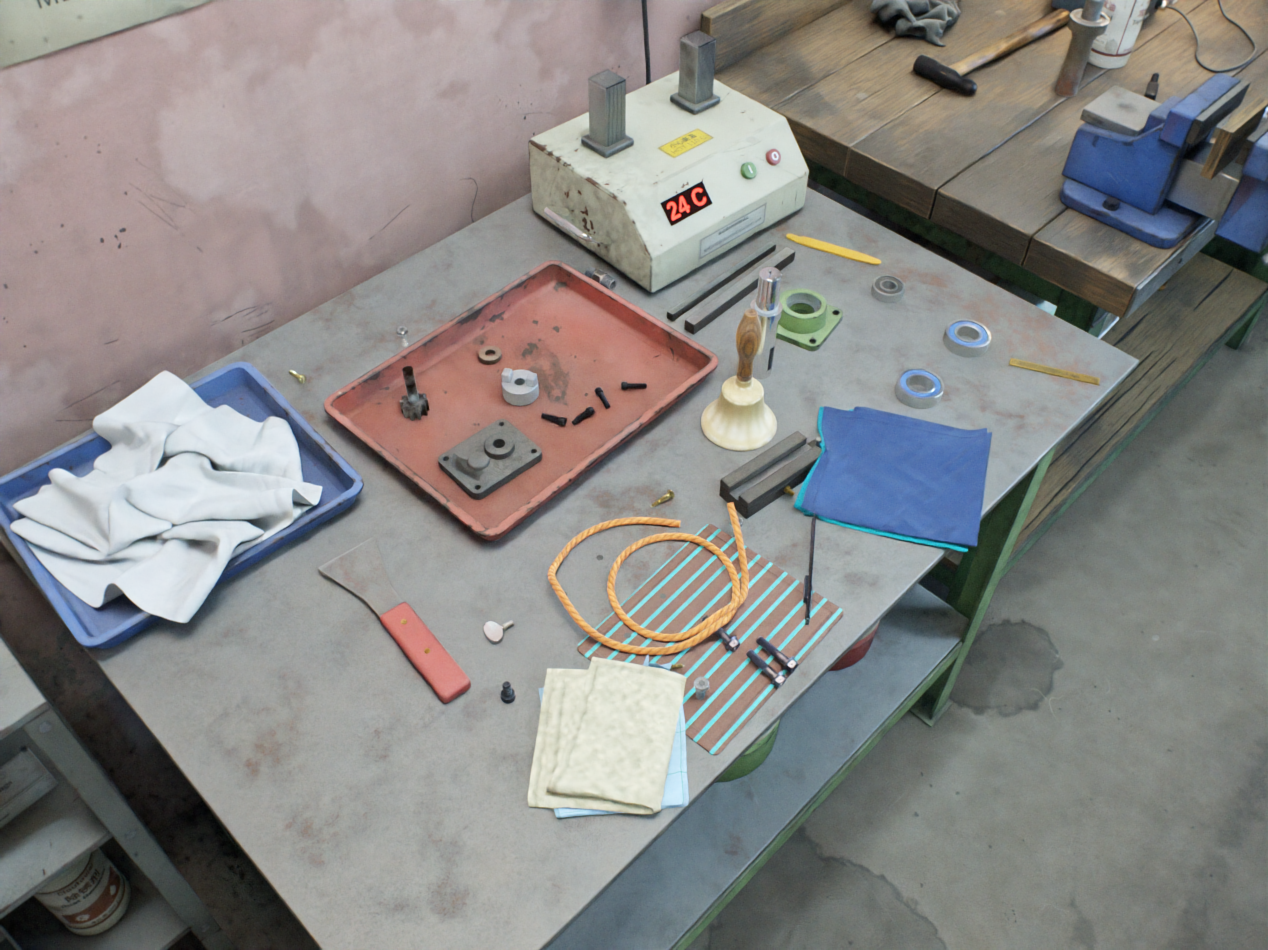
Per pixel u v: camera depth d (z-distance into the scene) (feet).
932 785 5.812
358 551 3.494
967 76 5.267
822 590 3.439
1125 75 5.287
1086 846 5.596
